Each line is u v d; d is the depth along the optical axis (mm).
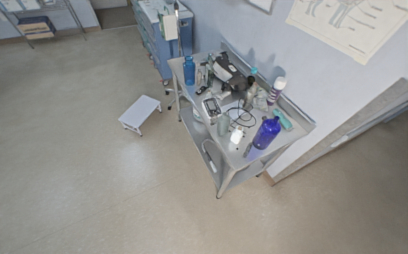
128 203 1463
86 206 1434
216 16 1497
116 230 1337
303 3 794
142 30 2603
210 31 1684
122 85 2430
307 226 1412
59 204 1435
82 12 3135
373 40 617
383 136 2049
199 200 1503
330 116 861
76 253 1238
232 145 902
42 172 1599
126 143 1835
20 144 1772
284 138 945
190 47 2121
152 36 1909
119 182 1571
